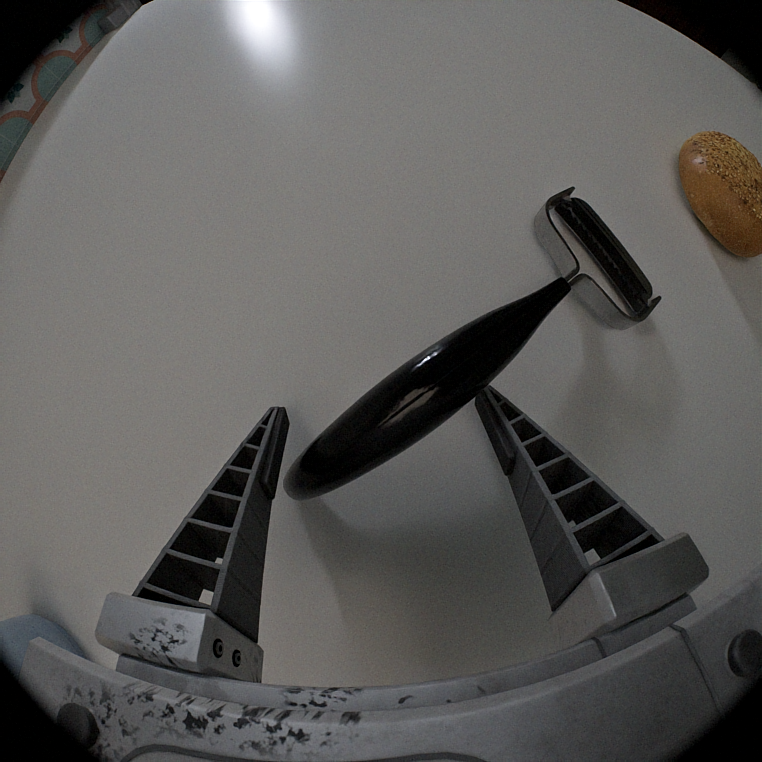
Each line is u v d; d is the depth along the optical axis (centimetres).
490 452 11.6
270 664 11.4
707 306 11.4
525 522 7.8
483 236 12.2
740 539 10.2
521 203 12.3
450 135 12.7
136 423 12.6
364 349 12.2
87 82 16.3
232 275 12.8
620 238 11.9
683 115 12.2
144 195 13.6
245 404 12.3
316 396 12.2
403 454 11.8
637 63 12.7
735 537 10.3
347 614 11.4
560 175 12.3
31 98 14.6
